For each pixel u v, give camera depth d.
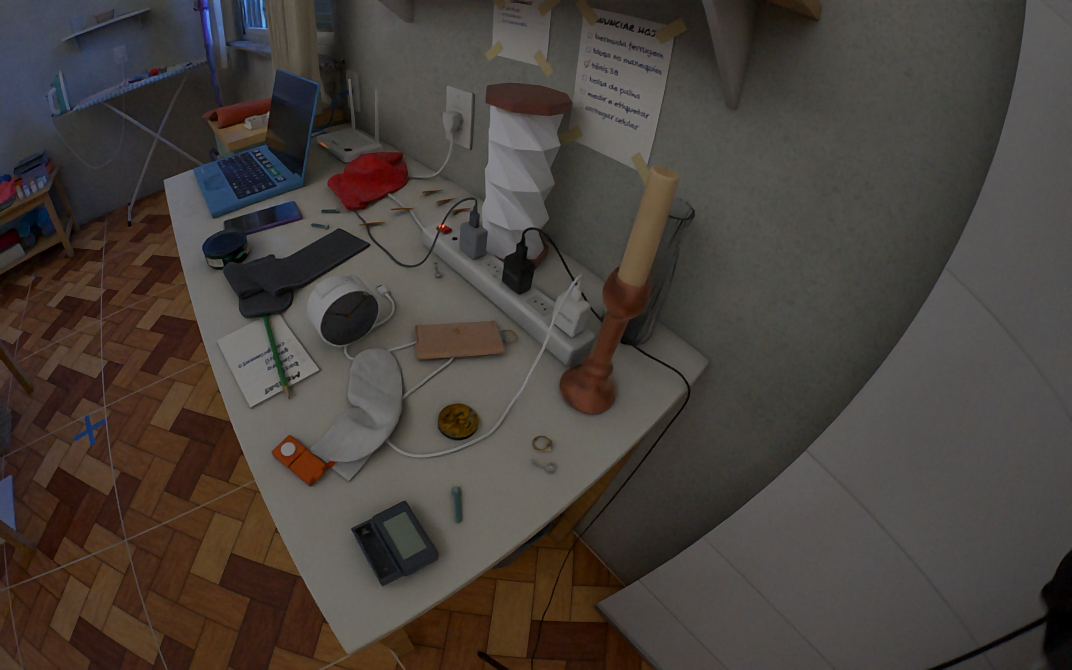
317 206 0.851
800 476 0.337
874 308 0.304
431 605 0.332
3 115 1.623
